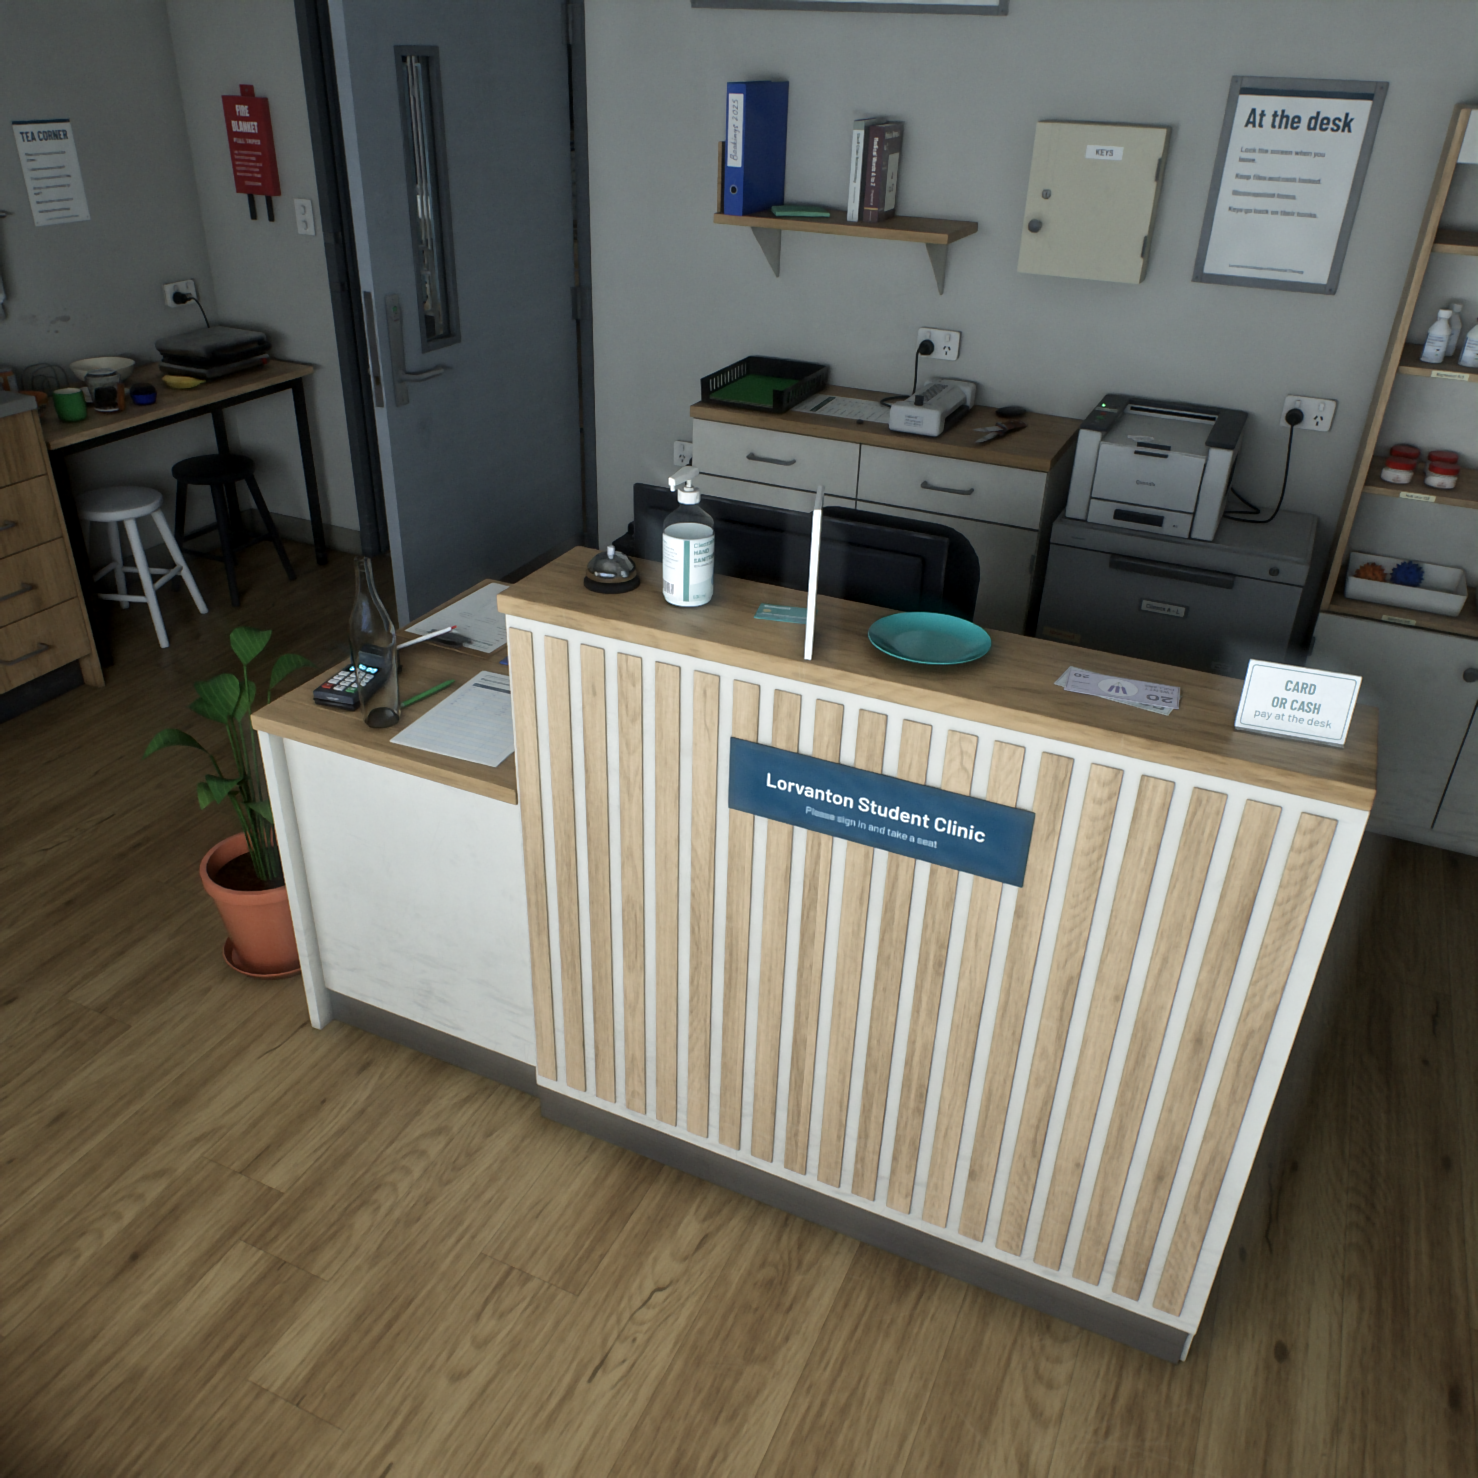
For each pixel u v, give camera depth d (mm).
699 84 3551
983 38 3201
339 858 2361
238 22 4084
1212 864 1569
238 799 3342
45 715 3709
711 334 3872
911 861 1757
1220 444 3011
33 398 3407
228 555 4369
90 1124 2352
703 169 3654
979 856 1701
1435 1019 2718
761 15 3401
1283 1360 2000
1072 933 1697
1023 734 1600
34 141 3865
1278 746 1523
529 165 3610
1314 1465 1853
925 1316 2050
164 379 4137
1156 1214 1853
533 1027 2281
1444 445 3136
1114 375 3428
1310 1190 2300
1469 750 3117
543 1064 2310
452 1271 2098
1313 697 1519
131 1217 2174
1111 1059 1768
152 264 4354
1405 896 3112
